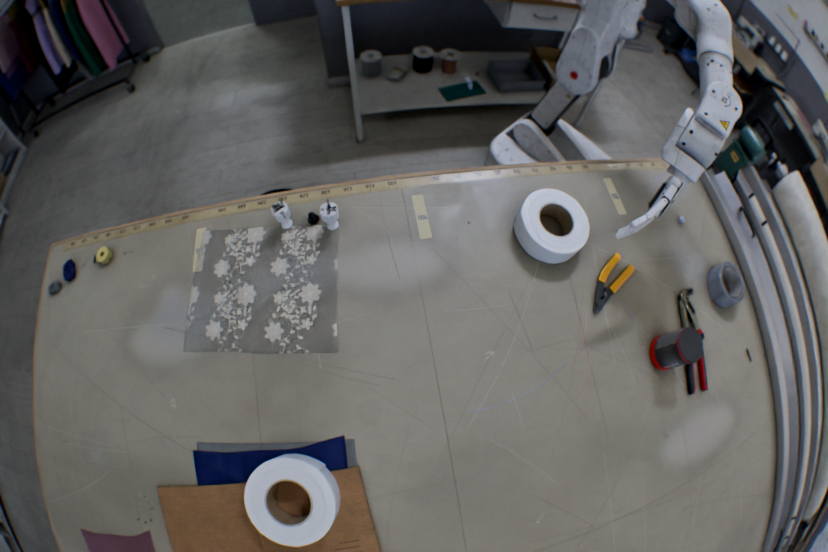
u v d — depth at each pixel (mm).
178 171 1899
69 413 541
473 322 649
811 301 654
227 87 2200
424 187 765
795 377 562
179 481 515
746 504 445
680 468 518
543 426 571
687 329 541
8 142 1861
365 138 1976
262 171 1884
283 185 1844
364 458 552
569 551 472
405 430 572
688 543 439
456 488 531
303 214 737
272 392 593
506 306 661
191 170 1899
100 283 667
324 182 1850
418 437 567
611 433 560
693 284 680
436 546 489
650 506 493
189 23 2678
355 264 693
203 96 2173
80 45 1653
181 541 461
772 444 499
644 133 2085
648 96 2271
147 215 1777
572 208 689
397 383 604
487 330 643
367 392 598
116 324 630
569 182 781
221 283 673
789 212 719
